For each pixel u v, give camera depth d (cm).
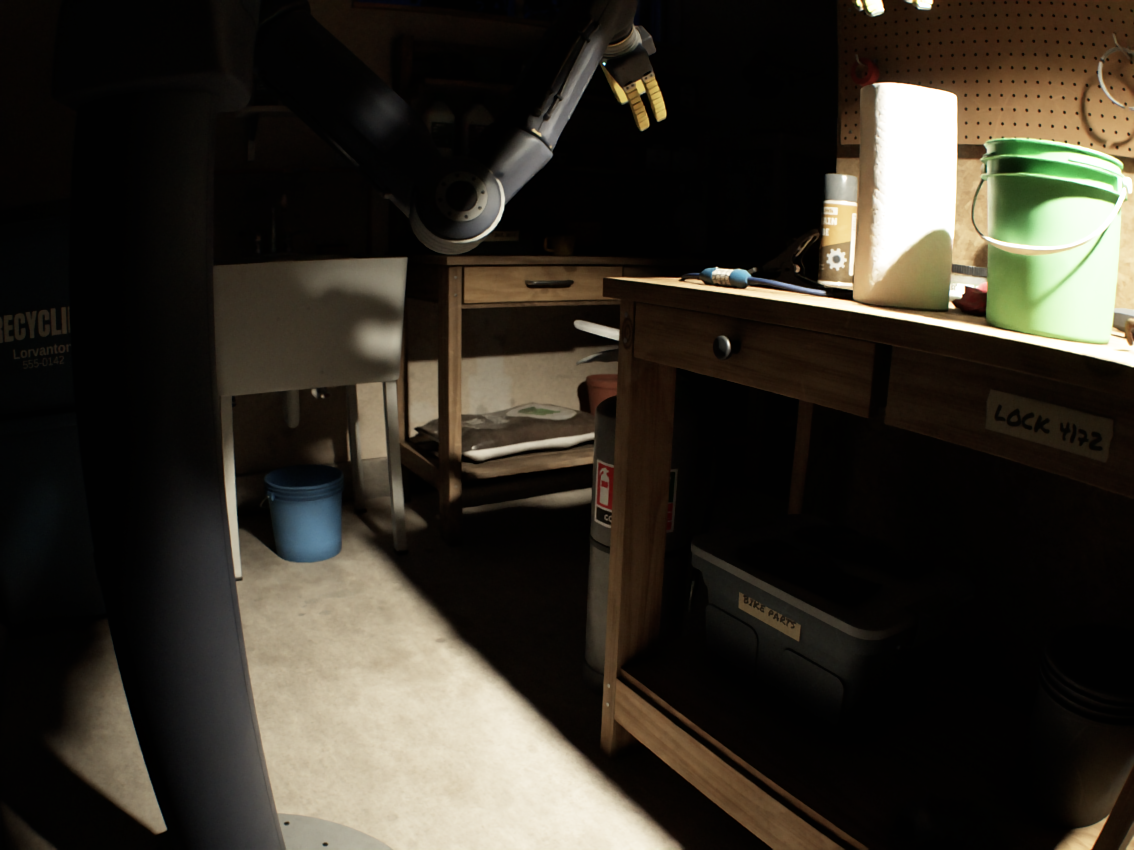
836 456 156.2
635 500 132.3
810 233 112.6
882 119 89.6
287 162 244.3
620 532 133.4
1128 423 60.1
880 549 127.1
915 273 92.1
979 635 132.2
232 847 79.0
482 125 257.3
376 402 281.3
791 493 156.5
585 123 296.1
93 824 108.1
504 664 178.0
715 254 292.1
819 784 106.4
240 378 199.0
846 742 116.3
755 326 101.2
